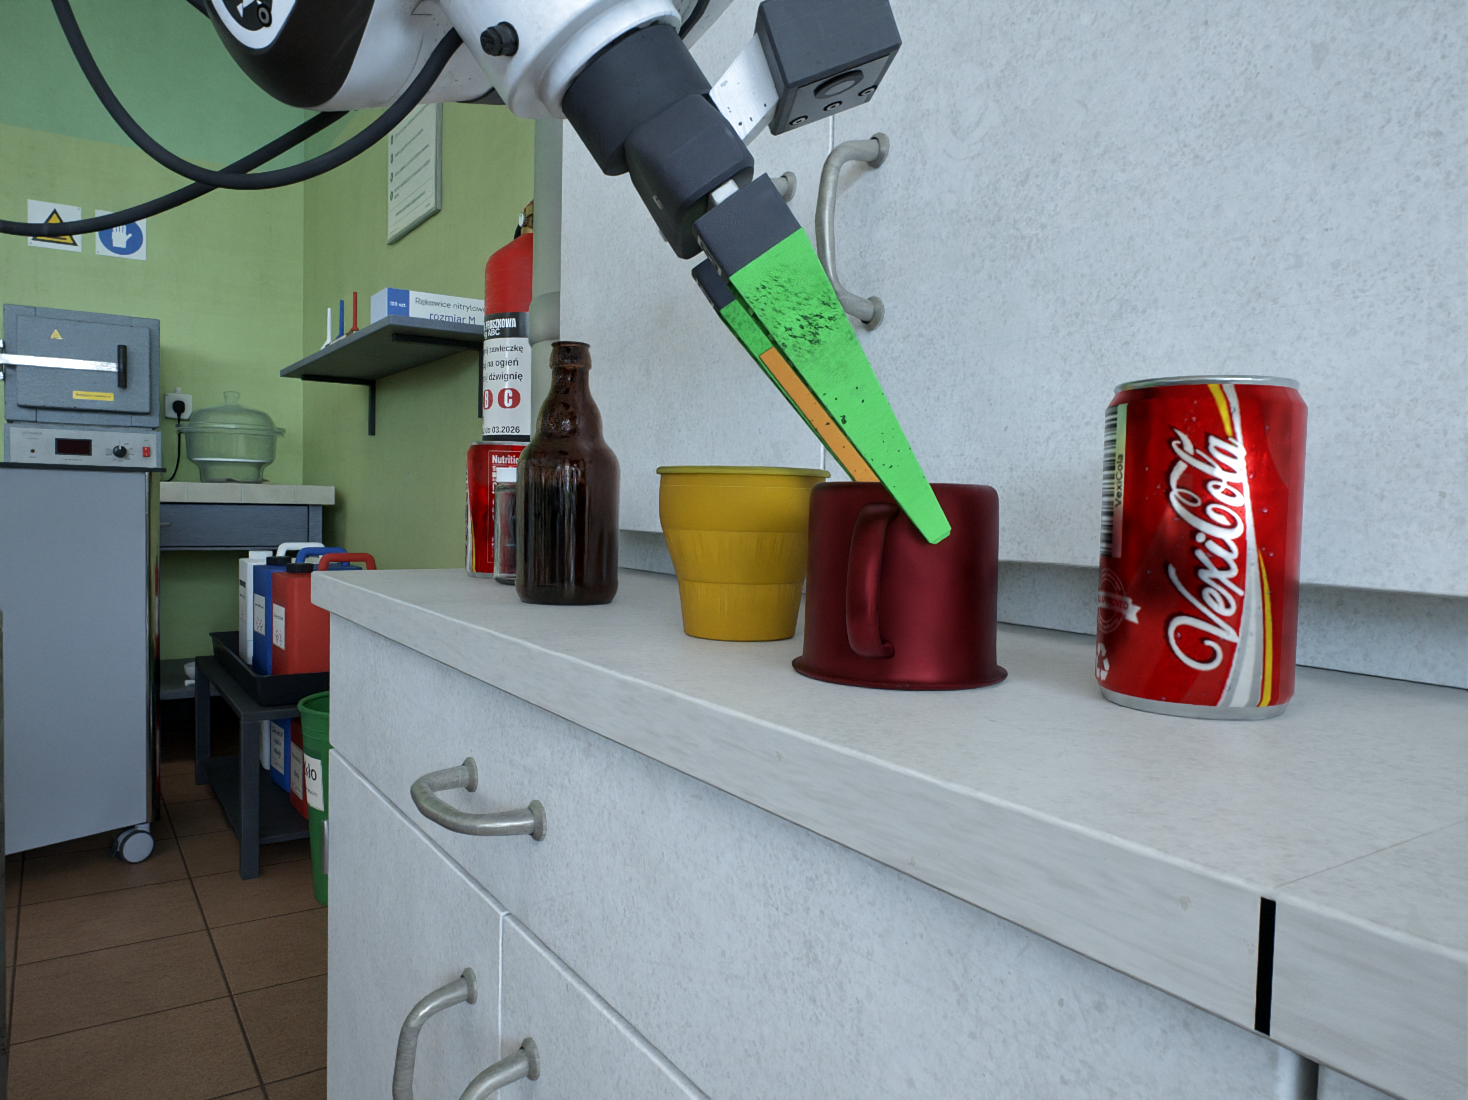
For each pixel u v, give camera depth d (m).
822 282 0.354
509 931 0.559
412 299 2.065
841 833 0.299
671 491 0.516
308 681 2.256
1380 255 0.392
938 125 0.587
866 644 0.372
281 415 3.812
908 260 0.609
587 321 0.974
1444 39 0.374
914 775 0.274
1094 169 0.500
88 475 2.133
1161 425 0.351
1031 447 0.533
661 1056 0.427
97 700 2.167
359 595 0.769
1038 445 0.529
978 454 0.563
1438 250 0.376
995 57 0.552
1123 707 0.368
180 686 3.136
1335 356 0.406
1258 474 0.342
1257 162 0.432
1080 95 0.506
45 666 2.083
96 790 2.174
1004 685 0.408
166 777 2.928
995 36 0.552
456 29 0.393
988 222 0.556
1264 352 0.430
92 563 2.147
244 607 2.746
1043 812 0.240
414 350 2.341
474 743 0.604
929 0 0.593
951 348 0.580
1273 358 0.427
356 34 0.400
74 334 2.940
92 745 2.163
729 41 0.768
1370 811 0.246
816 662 0.415
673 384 0.840
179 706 3.668
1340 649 0.461
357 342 2.236
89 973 1.740
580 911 0.483
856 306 0.620
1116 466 0.369
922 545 0.391
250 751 2.164
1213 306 0.449
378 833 0.784
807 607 0.426
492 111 2.180
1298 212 0.418
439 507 2.495
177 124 3.579
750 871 0.364
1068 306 0.513
